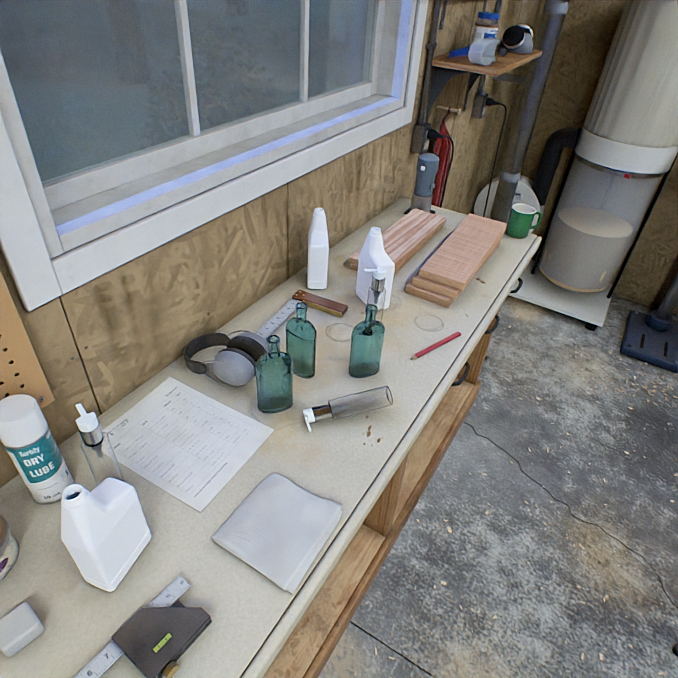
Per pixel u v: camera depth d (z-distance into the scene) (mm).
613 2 2428
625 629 1572
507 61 1728
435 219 1704
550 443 2172
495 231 1573
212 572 754
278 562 764
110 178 913
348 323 1271
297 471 908
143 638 658
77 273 812
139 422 977
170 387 1055
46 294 777
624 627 1577
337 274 1456
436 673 1449
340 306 1301
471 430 2207
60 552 763
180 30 936
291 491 861
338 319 1282
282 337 1212
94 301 876
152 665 633
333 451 948
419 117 1779
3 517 803
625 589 1675
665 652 1522
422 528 1818
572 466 2079
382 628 1540
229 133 1134
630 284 3081
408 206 1871
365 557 1512
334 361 1153
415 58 1574
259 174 1122
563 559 1751
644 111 2199
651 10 2023
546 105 2820
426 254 1583
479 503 1914
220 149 1128
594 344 2755
